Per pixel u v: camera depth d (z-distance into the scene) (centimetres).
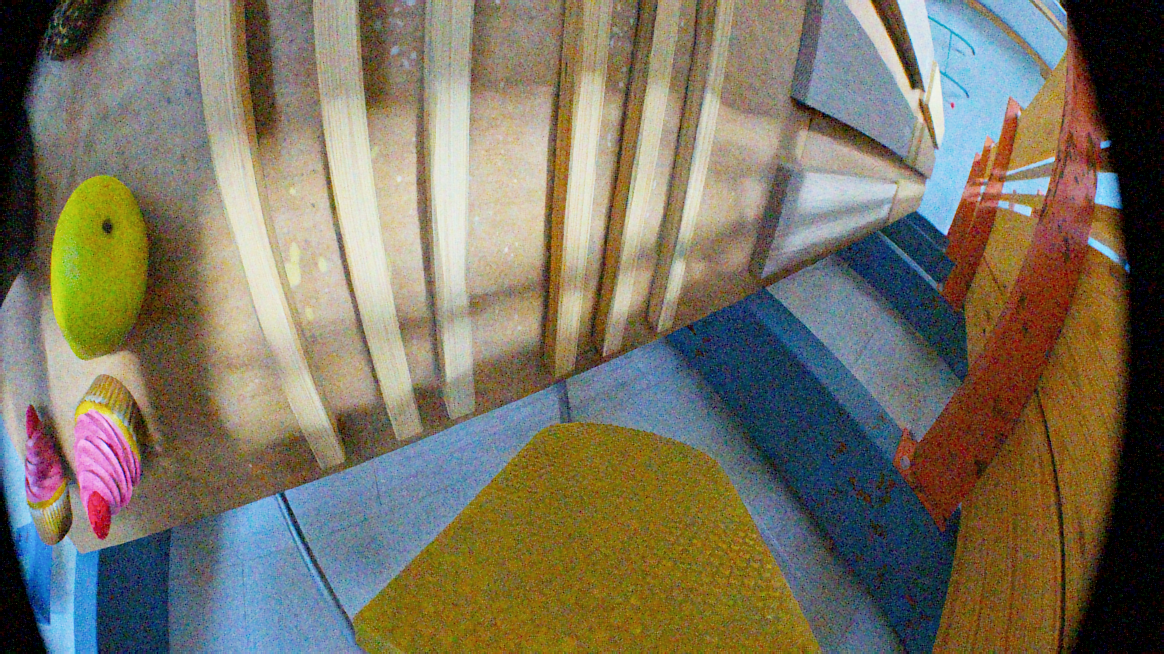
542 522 9.7
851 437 34.0
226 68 8.1
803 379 39.7
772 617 6.2
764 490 46.6
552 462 14.0
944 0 107.0
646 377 60.4
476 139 18.1
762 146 31.4
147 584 16.5
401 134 15.8
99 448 6.8
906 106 51.3
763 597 7.0
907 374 68.3
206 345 13.8
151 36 5.2
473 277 22.4
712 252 35.5
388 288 17.6
